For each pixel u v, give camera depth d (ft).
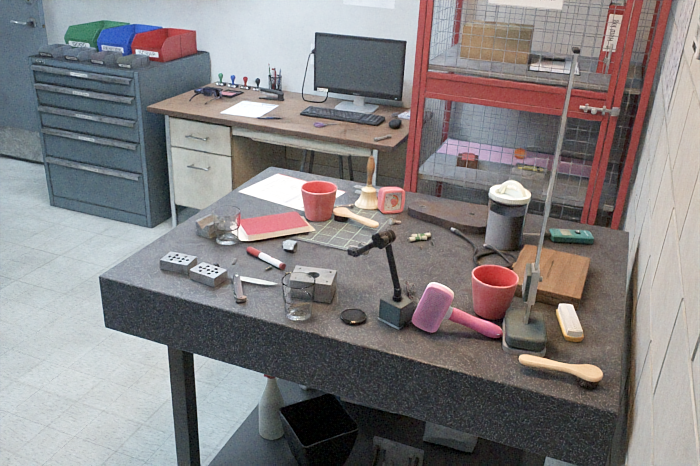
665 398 3.364
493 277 5.316
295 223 6.393
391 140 10.858
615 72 8.948
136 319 5.536
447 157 11.504
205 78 13.888
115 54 12.414
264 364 5.202
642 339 4.775
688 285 3.384
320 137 10.984
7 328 9.937
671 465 2.878
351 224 6.617
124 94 12.200
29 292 10.867
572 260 5.875
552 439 4.498
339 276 5.679
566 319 5.052
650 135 8.259
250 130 11.556
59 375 9.011
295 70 13.355
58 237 12.673
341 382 4.985
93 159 13.071
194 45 13.500
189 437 6.396
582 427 4.378
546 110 9.463
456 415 4.714
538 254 4.642
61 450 7.789
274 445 7.163
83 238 12.682
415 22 12.126
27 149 16.010
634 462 3.934
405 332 4.961
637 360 4.812
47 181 13.743
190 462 6.522
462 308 5.301
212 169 12.149
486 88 9.672
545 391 4.410
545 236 6.501
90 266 11.726
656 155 6.825
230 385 8.980
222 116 11.670
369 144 10.710
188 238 6.199
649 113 9.333
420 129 10.255
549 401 4.394
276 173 7.822
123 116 12.400
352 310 5.152
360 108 12.397
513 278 5.192
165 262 5.621
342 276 5.681
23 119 15.692
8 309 10.394
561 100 9.356
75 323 10.131
